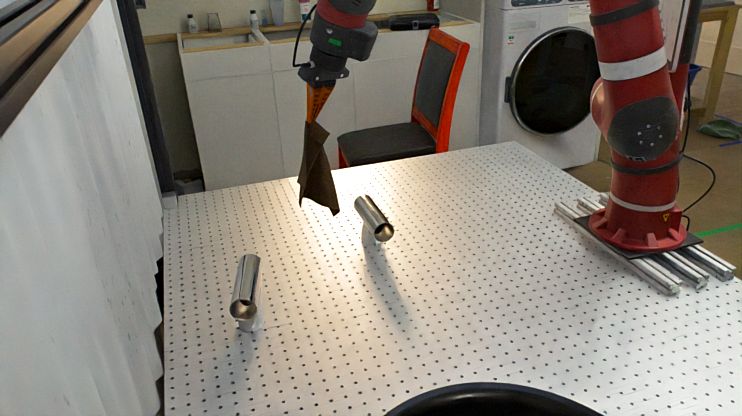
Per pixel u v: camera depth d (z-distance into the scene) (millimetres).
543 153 3401
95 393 599
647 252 1271
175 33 3261
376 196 1662
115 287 842
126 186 1159
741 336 1071
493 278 1271
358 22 932
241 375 1033
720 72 3951
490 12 3085
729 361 1015
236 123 2965
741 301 1163
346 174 1811
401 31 3038
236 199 1682
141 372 916
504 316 1151
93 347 646
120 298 855
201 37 3203
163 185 1652
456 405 618
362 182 1752
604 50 985
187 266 1367
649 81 975
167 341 1126
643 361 1023
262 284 1287
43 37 475
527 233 1439
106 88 1141
